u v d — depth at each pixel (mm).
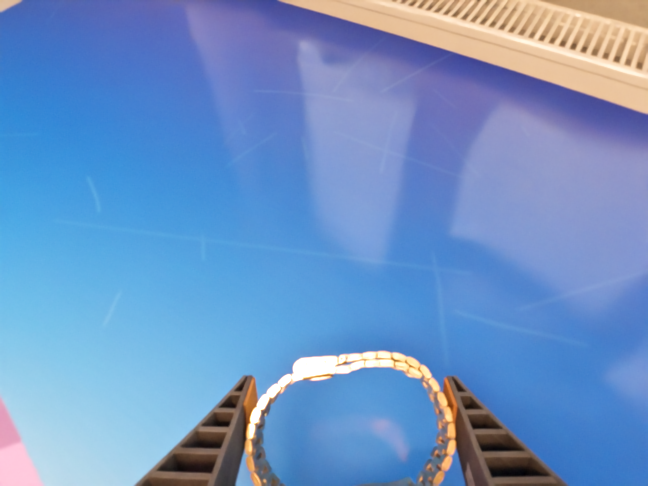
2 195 319
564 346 232
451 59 396
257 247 280
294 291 260
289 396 223
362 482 198
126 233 292
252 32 440
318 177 314
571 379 221
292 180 314
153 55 424
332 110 359
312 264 270
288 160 326
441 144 329
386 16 493
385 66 393
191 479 120
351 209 295
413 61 396
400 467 201
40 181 326
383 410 217
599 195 293
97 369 236
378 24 507
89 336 248
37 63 429
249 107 366
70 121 368
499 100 358
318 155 328
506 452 126
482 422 145
